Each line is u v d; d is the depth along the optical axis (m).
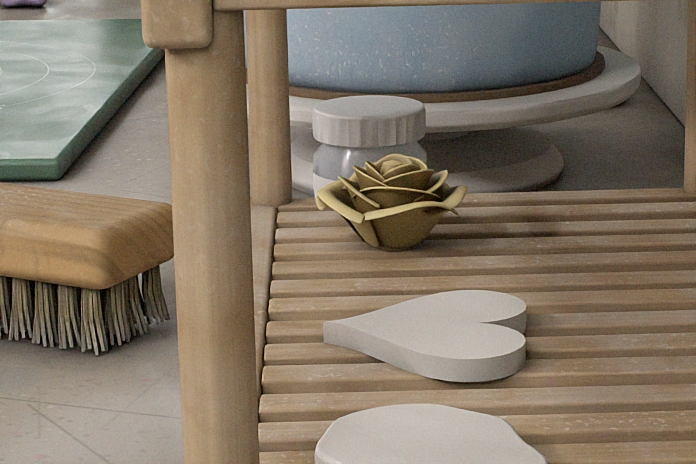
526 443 0.438
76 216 0.637
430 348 0.503
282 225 0.654
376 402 0.482
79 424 0.573
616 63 0.859
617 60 0.866
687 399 0.480
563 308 0.559
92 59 1.107
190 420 0.355
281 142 0.669
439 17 0.777
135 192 0.845
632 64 0.855
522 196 0.679
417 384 0.501
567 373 0.501
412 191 0.600
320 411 0.479
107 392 0.599
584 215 0.656
